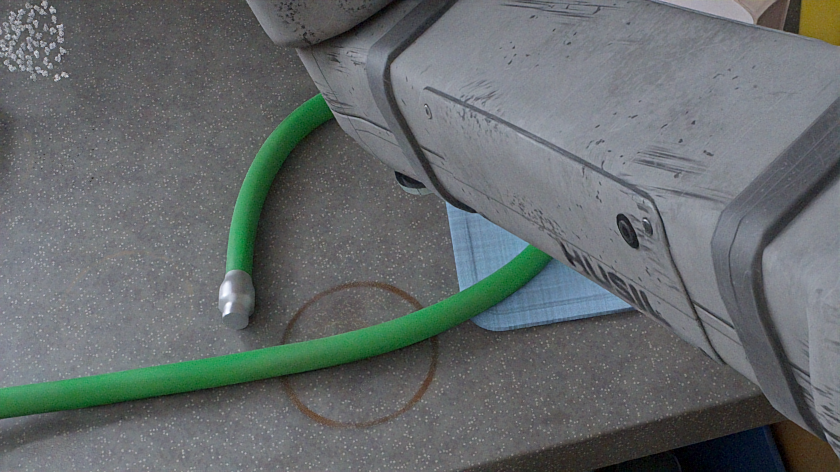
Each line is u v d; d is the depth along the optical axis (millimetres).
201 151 893
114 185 878
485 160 363
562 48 349
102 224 862
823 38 851
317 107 891
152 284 839
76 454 778
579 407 793
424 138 404
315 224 863
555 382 802
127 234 858
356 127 457
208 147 895
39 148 894
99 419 790
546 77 344
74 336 819
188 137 899
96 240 856
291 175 883
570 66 341
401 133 413
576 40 348
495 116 347
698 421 803
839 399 240
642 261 306
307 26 425
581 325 823
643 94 314
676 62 315
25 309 829
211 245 854
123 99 916
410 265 846
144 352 814
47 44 940
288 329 821
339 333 820
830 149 260
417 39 400
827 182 257
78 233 859
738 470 1438
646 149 297
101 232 859
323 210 868
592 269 345
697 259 278
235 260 823
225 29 949
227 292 808
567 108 328
